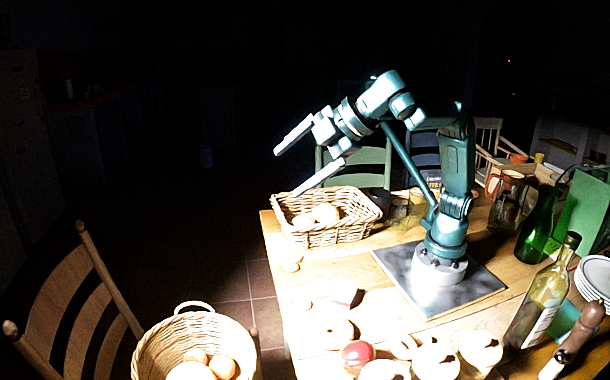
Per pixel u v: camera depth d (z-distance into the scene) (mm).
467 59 4988
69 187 2897
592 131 2625
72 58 3334
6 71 1429
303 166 3625
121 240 2101
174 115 6352
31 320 407
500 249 858
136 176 3234
